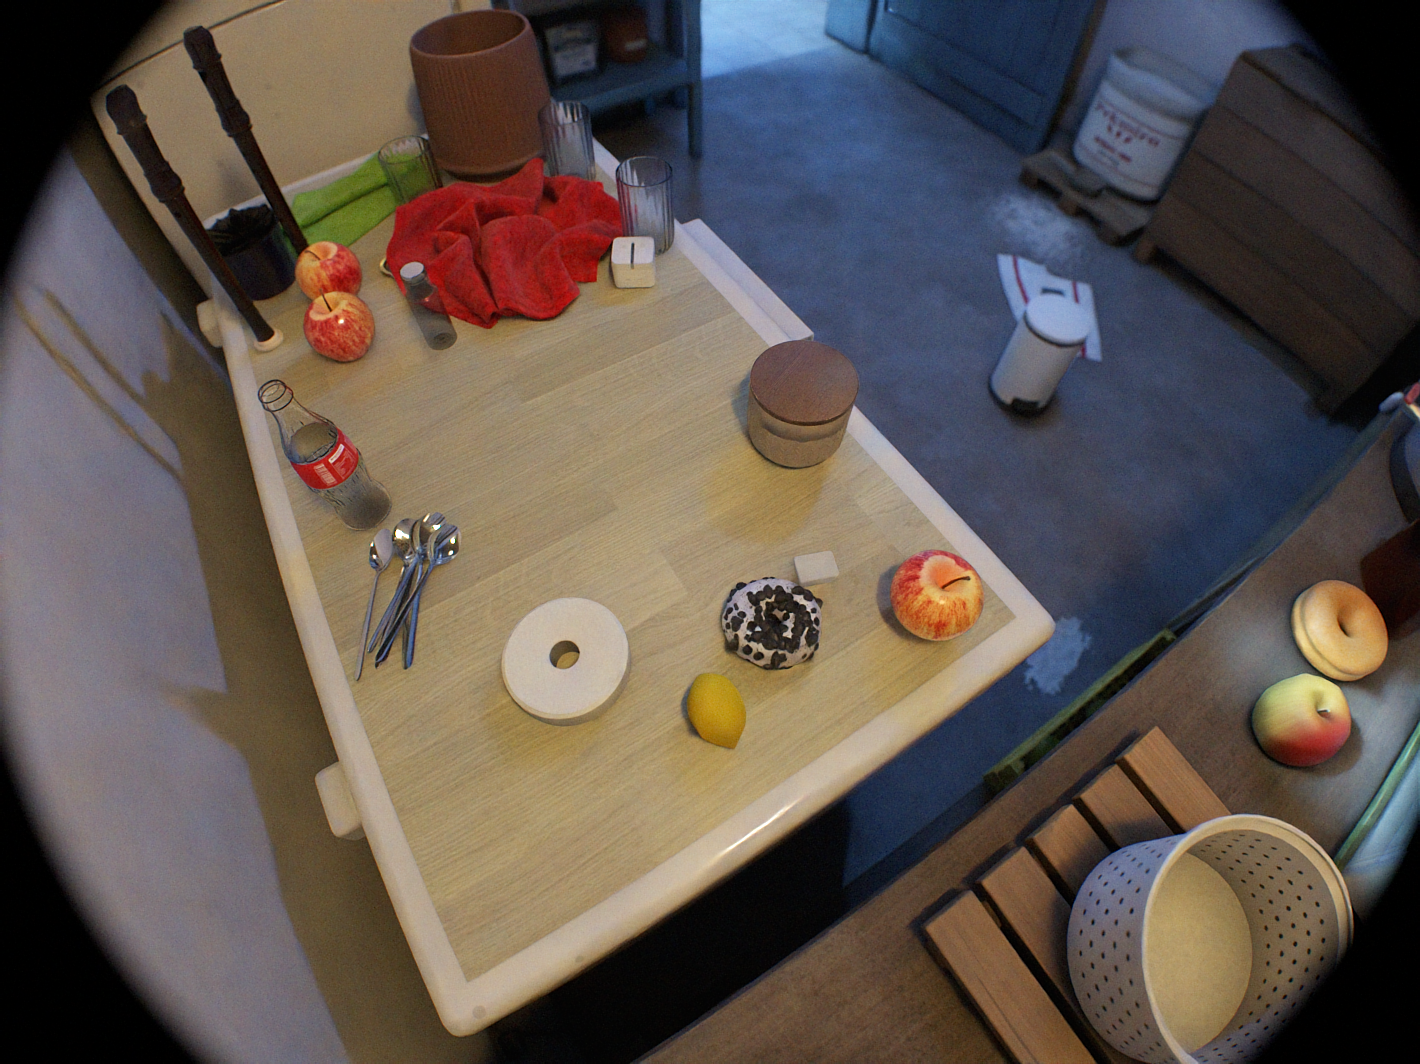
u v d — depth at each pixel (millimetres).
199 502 781
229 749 577
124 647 491
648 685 533
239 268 717
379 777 492
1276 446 1757
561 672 507
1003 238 2197
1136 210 2194
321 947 541
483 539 600
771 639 522
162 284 982
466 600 569
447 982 421
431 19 897
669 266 799
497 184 858
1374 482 642
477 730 512
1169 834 437
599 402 686
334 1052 461
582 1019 1075
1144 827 440
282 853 569
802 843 1236
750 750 508
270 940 476
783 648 520
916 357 1893
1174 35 2037
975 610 509
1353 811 467
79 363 607
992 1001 386
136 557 575
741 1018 408
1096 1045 374
